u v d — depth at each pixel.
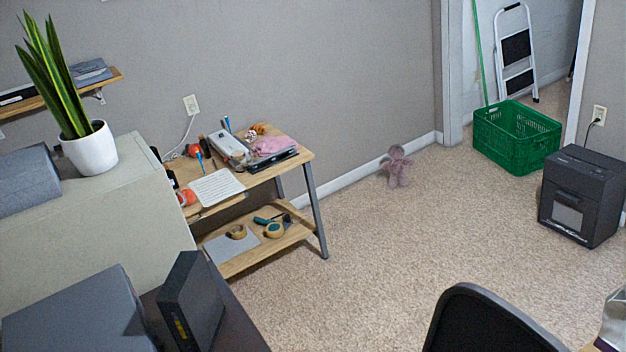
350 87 3.224
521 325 1.044
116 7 2.297
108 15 2.292
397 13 3.188
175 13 2.448
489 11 3.636
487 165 3.467
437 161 3.623
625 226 2.715
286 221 2.949
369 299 2.589
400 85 3.455
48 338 1.222
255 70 2.808
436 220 3.047
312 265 2.890
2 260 1.312
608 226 2.600
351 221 3.185
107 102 2.445
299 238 2.820
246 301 2.732
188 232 1.589
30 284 1.379
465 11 3.505
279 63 2.872
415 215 3.125
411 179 3.480
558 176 2.592
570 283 2.454
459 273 2.637
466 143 3.770
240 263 2.711
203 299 1.284
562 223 2.719
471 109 3.977
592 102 2.576
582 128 2.692
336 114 3.252
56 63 1.371
